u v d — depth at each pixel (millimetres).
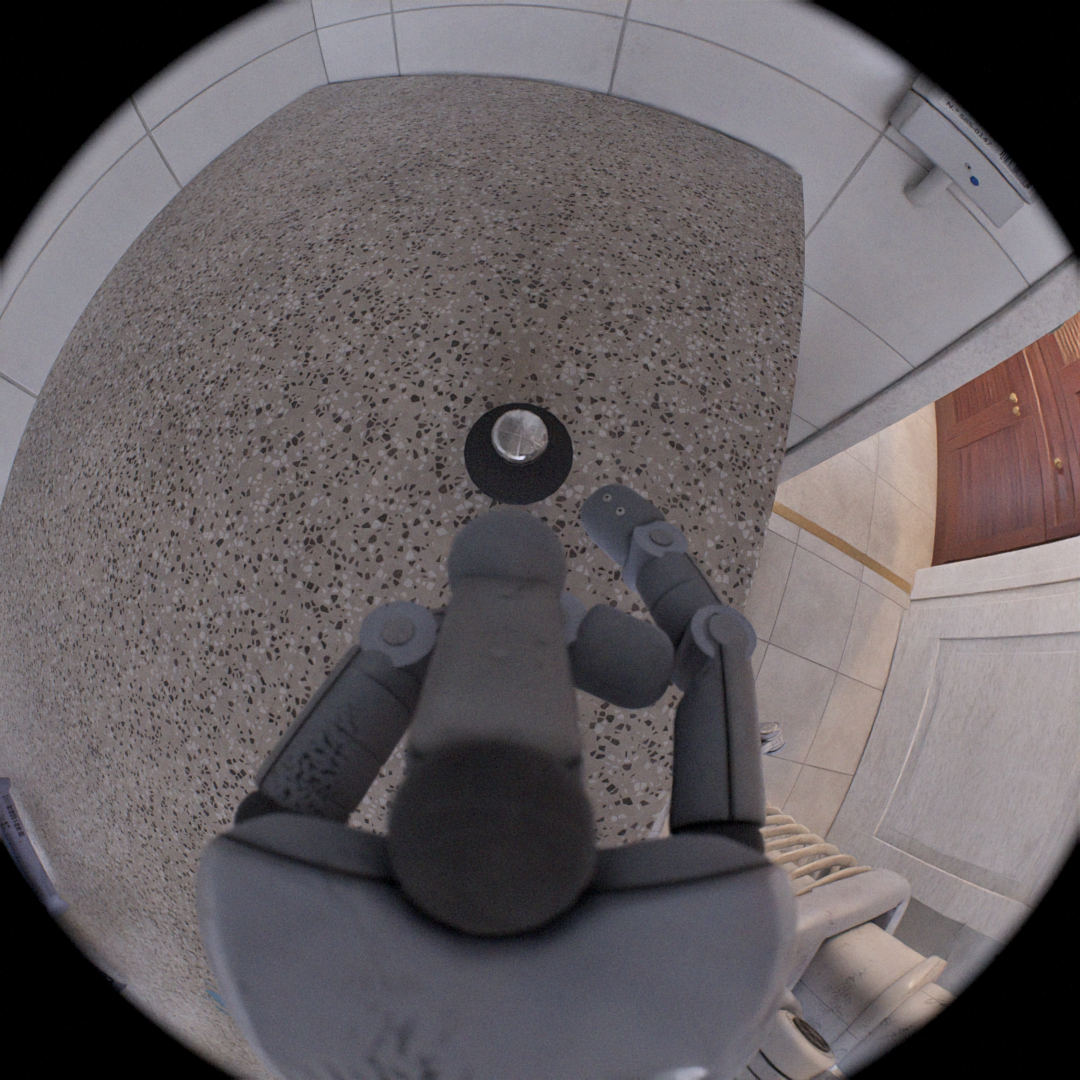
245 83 148
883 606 1129
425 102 220
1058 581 483
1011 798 395
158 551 157
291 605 160
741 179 222
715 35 130
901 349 380
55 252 97
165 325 175
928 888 486
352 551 165
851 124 156
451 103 220
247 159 204
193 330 175
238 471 166
